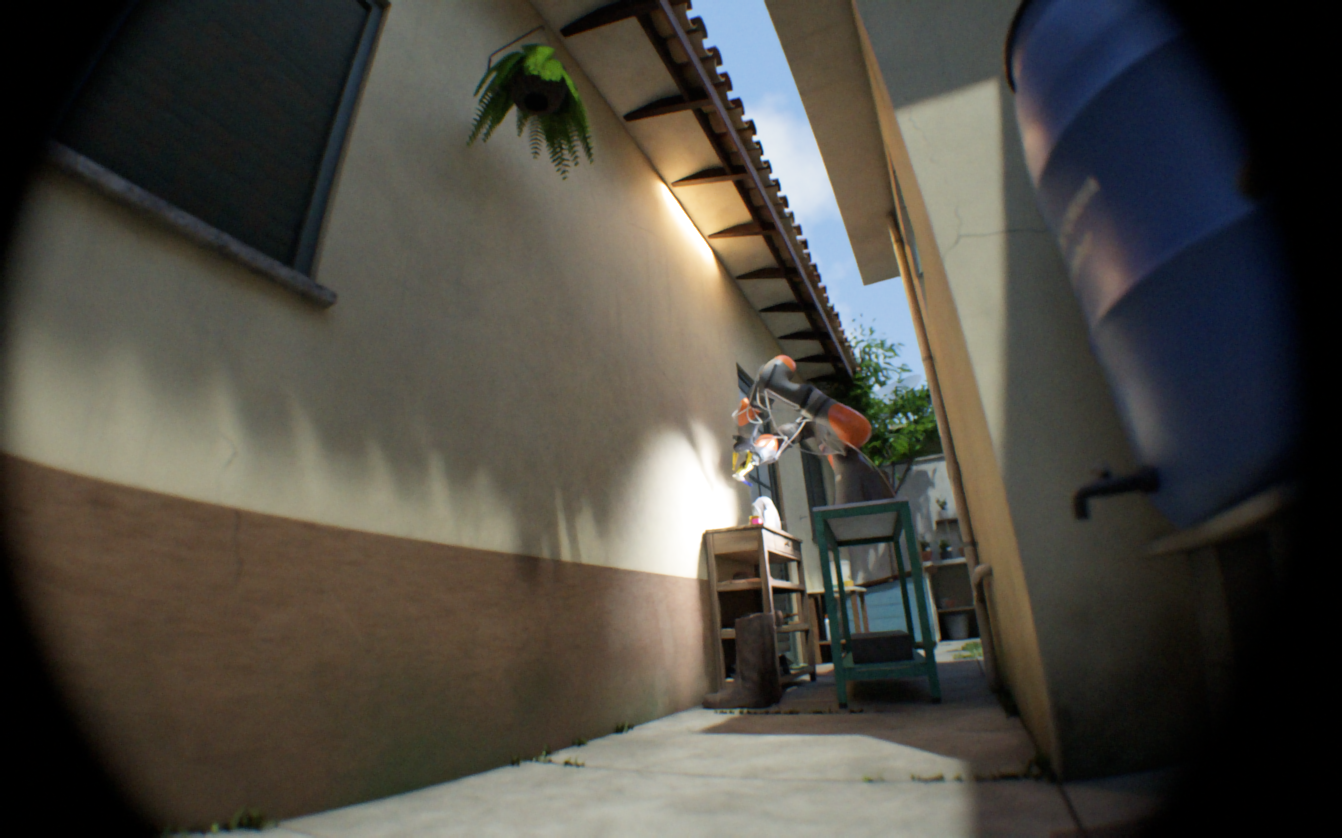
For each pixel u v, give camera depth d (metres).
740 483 3.655
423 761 1.190
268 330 1.106
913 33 1.556
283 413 1.103
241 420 1.022
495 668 1.452
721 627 2.762
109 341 0.835
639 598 2.187
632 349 2.626
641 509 2.378
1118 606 0.960
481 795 1.131
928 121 1.449
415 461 1.384
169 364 0.920
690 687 2.410
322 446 1.168
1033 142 0.899
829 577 2.267
